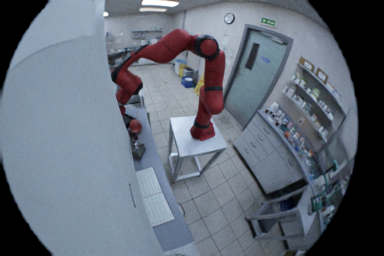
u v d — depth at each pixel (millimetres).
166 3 1880
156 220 358
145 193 442
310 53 404
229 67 2029
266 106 1484
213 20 1795
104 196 71
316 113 614
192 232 873
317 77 415
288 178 774
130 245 58
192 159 1595
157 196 441
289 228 459
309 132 764
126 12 2386
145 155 596
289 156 792
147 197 430
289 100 1038
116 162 145
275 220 671
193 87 3242
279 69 1033
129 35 3483
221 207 1108
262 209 909
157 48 353
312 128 707
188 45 377
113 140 161
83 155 62
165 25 3699
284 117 1172
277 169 954
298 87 828
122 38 3450
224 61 421
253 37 1253
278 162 945
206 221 978
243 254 529
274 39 881
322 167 441
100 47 116
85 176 56
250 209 1046
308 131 781
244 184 1338
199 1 1497
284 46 806
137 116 798
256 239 667
